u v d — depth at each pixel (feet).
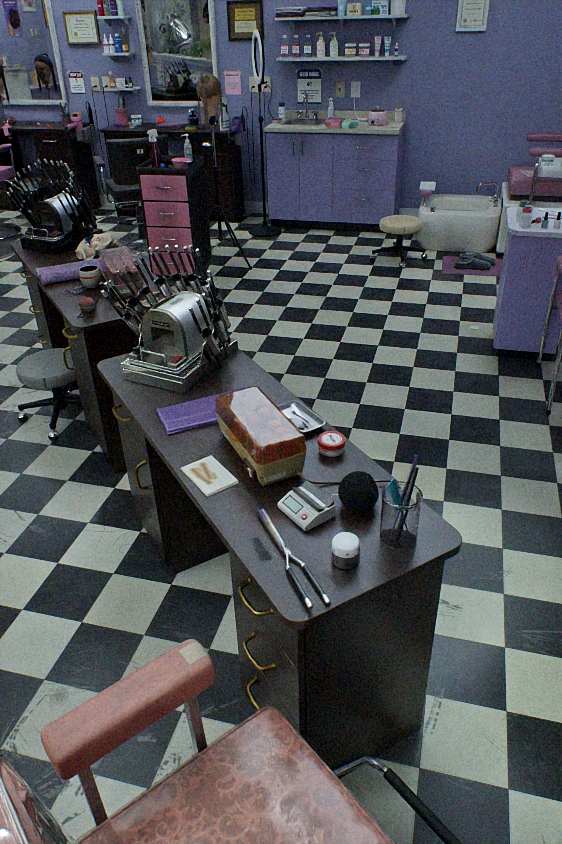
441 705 6.523
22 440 10.692
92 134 21.263
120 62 20.403
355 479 5.174
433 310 14.677
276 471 5.508
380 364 12.589
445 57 18.118
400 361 12.672
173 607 7.663
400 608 5.125
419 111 18.980
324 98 19.445
